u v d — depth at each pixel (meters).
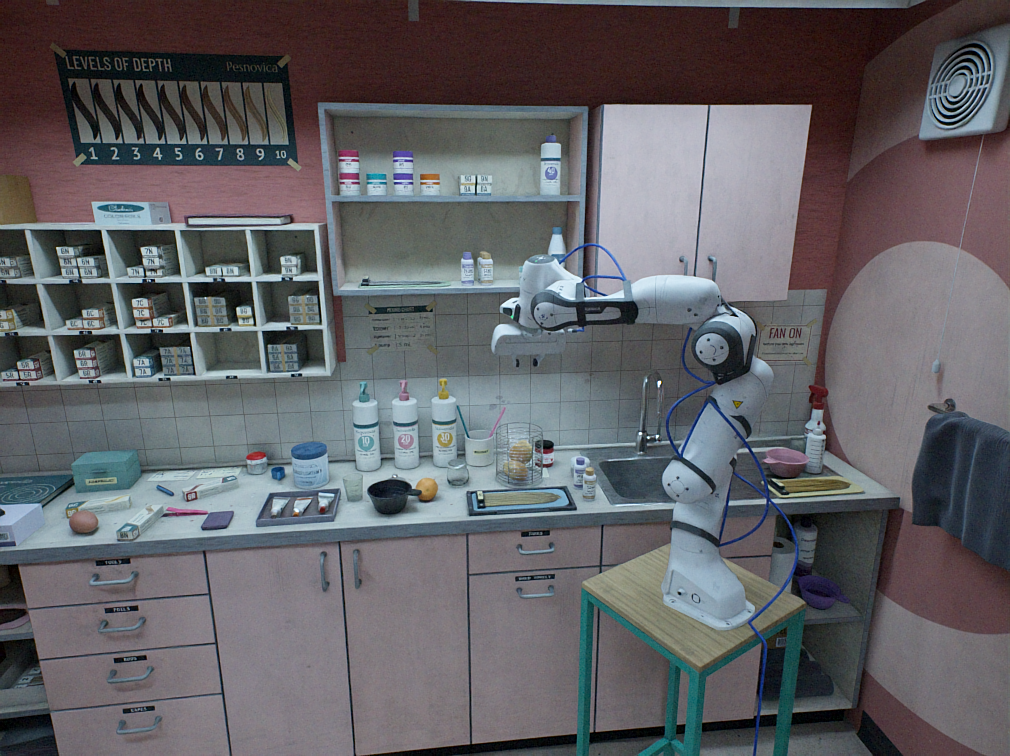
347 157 1.847
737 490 1.998
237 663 1.880
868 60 2.079
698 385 2.324
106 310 1.920
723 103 2.075
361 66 1.926
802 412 2.401
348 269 2.075
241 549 1.785
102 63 1.850
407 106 1.803
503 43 1.953
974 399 1.715
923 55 1.858
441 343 2.173
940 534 1.846
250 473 2.130
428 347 2.170
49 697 1.839
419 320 2.142
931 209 1.837
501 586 1.912
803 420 2.411
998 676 1.686
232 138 1.937
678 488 1.437
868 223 2.092
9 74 1.836
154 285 2.022
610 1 1.545
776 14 2.021
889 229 2.000
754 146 1.895
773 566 2.083
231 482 2.015
